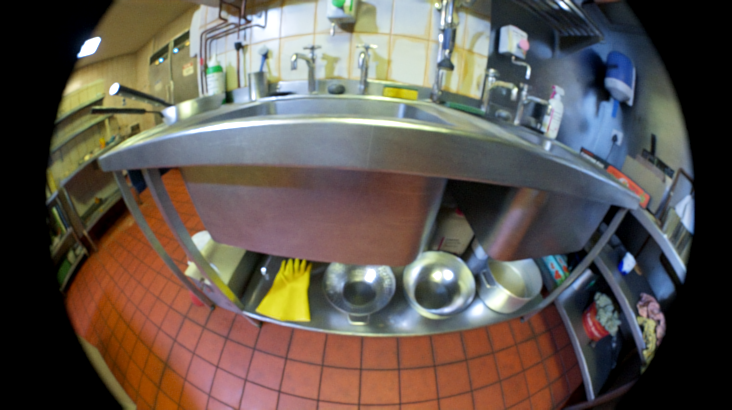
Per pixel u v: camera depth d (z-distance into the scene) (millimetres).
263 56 554
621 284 216
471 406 370
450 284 708
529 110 649
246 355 512
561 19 247
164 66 1025
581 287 519
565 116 619
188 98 1368
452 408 382
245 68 587
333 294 629
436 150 155
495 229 359
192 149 152
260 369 479
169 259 427
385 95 582
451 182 613
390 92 576
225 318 627
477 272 752
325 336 673
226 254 632
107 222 700
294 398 409
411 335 551
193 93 1348
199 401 225
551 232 306
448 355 601
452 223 714
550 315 656
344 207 272
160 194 239
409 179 243
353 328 561
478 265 819
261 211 282
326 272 638
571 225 296
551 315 653
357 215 280
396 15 489
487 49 527
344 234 304
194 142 147
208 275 389
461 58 569
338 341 660
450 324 573
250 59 568
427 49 565
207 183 251
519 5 352
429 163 162
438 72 555
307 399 417
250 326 636
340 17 443
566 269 597
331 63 609
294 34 527
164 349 330
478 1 399
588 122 592
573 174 156
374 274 771
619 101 321
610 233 291
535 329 614
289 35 527
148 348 268
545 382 331
